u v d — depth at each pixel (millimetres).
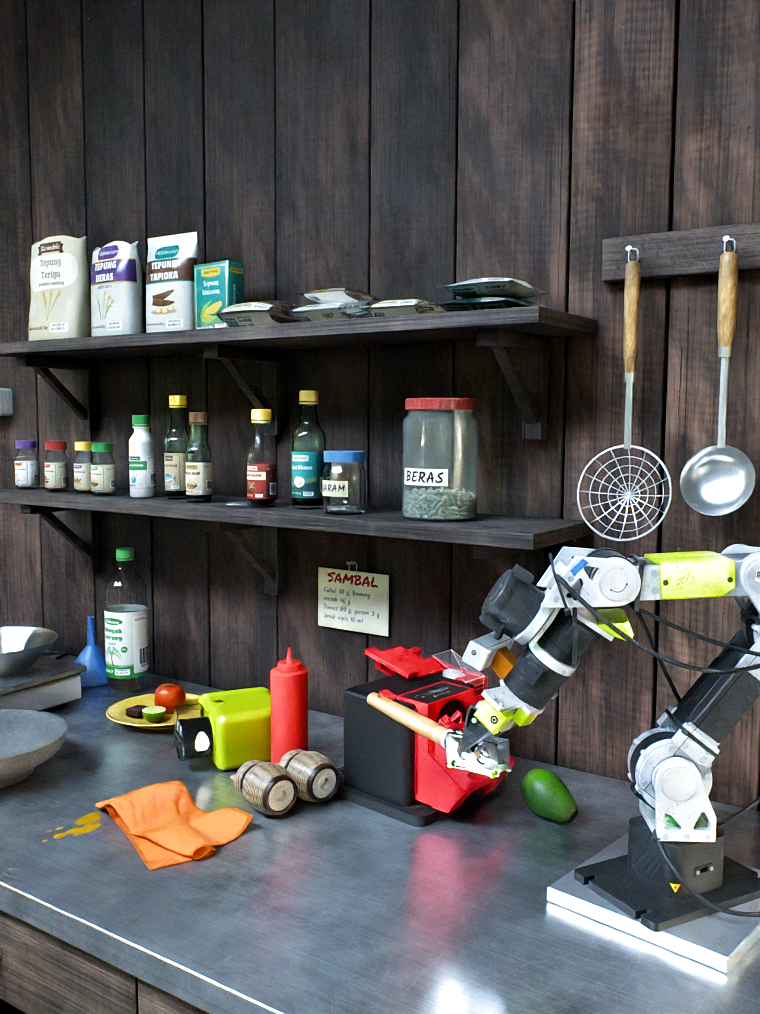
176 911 996
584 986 868
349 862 1108
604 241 1302
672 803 978
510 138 1395
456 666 1516
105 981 982
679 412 1284
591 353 1349
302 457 1491
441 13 1444
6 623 2202
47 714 1453
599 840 1170
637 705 1349
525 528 1261
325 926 968
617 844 1123
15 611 2179
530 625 973
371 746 1263
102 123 1891
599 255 1331
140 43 1814
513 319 1193
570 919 984
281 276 1660
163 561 1885
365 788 1276
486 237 1429
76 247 1823
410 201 1500
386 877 1072
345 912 996
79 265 1828
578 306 1354
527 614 978
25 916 1034
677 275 1251
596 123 1320
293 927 966
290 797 1233
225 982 871
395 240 1521
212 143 1729
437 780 1212
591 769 1396
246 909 1001
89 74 1902
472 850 1141
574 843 1161
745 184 1215
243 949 925
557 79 1348
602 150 1318
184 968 894
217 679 1824
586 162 1332
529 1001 845
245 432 1736
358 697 1274
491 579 1468
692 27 1237
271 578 1681
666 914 947
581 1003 842
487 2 1400
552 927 968
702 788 976
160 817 1207
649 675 1335
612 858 1067
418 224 1495
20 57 2021
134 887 1046
